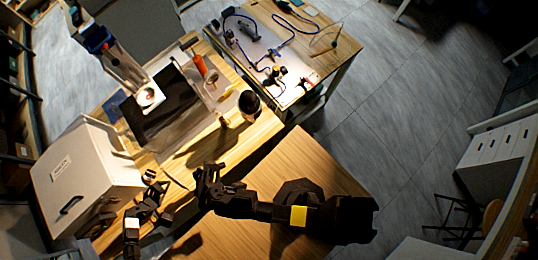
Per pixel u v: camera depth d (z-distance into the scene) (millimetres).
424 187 1443
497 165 938
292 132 883
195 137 880
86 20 994
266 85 883
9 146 1640
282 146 872
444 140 1515
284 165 853
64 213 589
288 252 768
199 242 802
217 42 966
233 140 864
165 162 864
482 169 1084
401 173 1494
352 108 1657
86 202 609
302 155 857
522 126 849
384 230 1402
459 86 1621
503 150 929
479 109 1541
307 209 422
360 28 1847
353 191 803
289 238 781
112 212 768
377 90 1678
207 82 832
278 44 930
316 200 637
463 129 1516
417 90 1648
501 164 902
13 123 1710
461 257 723
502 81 1583
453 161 1461
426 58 1721
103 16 1045
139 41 1397
